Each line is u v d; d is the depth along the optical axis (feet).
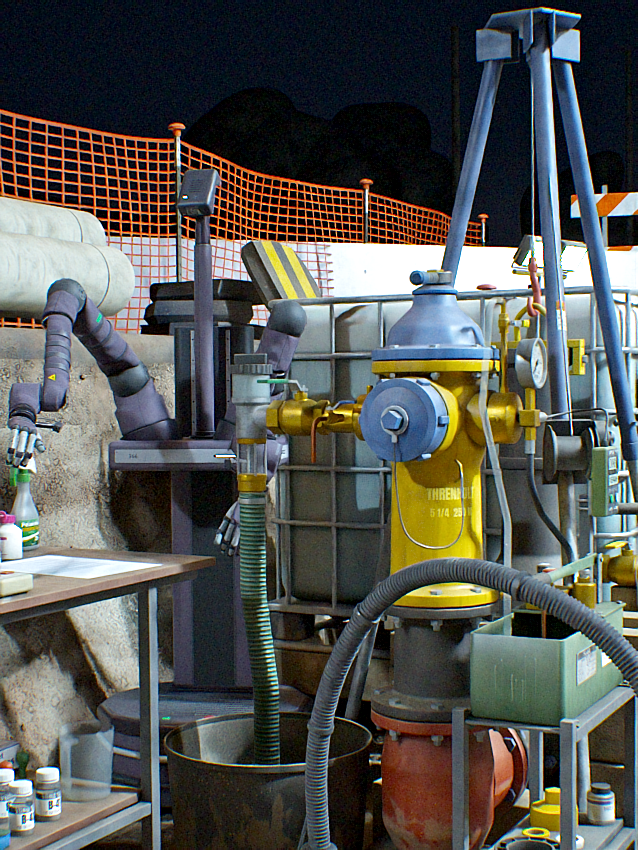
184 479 12.798
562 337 10.574
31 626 13.155
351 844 9.947
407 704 9.537
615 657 5.056
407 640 9.653
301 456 14.287
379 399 9.261
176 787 9.949
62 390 10.599
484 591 9.566
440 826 9.496
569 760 8.079
